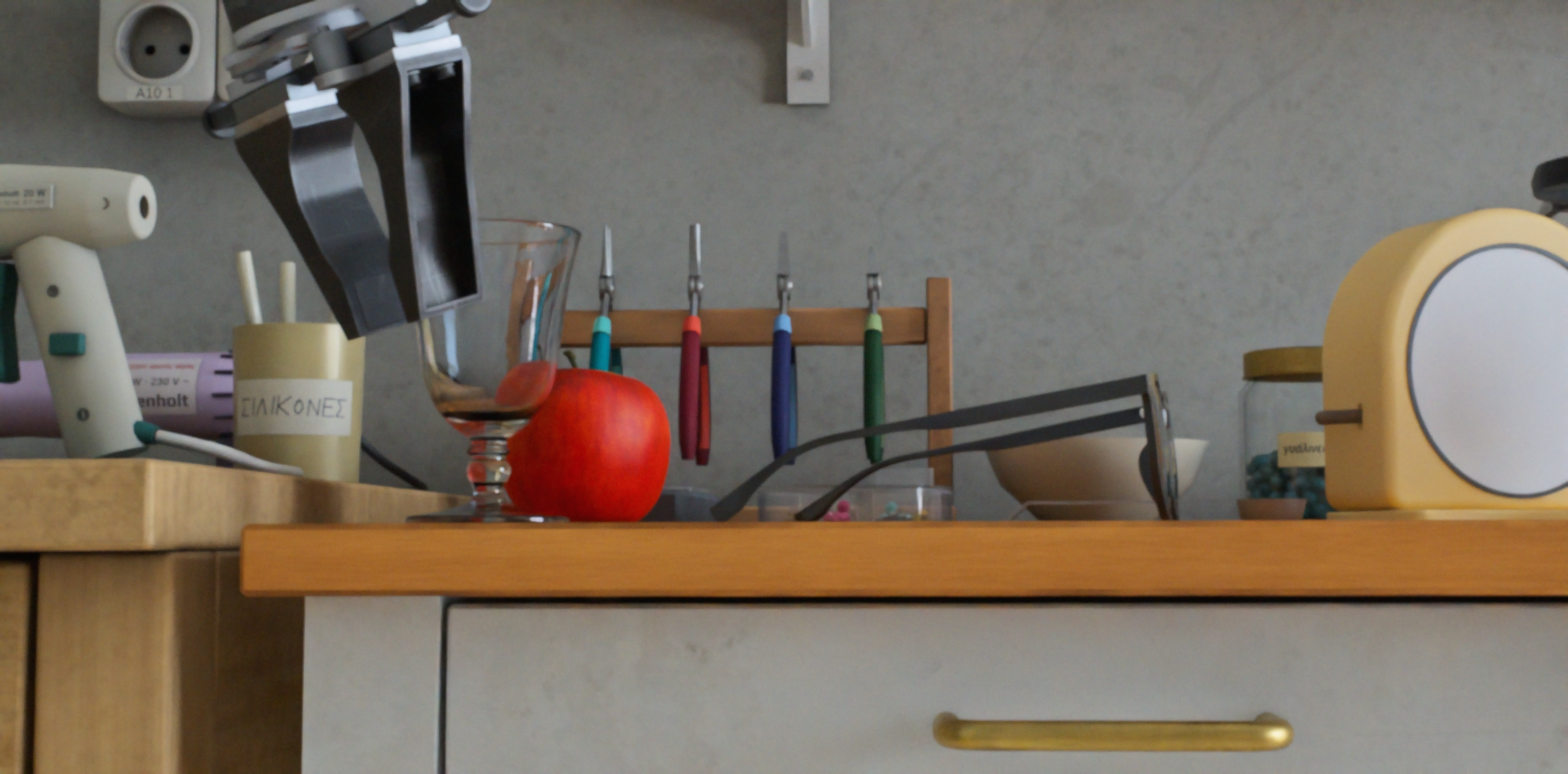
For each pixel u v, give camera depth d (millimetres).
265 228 1177
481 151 1173
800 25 1162
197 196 1181
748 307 1156
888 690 660
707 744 663
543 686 667
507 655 669
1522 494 796
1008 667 659
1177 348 1139
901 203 1155
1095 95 1153
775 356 1038
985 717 658
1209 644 655
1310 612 654
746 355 1154
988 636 660
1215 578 635
